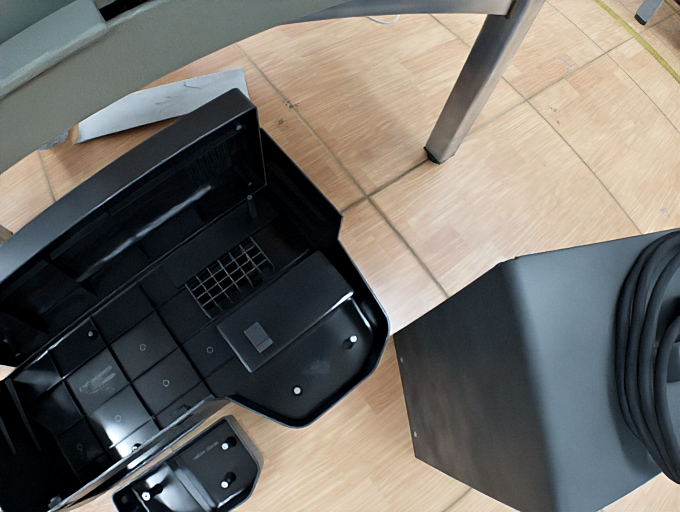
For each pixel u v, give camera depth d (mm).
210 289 461
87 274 467
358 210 546
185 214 523
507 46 350
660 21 912
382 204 552
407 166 579
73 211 336
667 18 938
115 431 412
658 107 716
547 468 172
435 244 536
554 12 800
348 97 622
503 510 408
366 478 420
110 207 407
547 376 185
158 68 130
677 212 603
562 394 182
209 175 501
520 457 199
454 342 292
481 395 250
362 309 485
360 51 667
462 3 296
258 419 437
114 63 116
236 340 424
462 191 571
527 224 560
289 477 415
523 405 197
